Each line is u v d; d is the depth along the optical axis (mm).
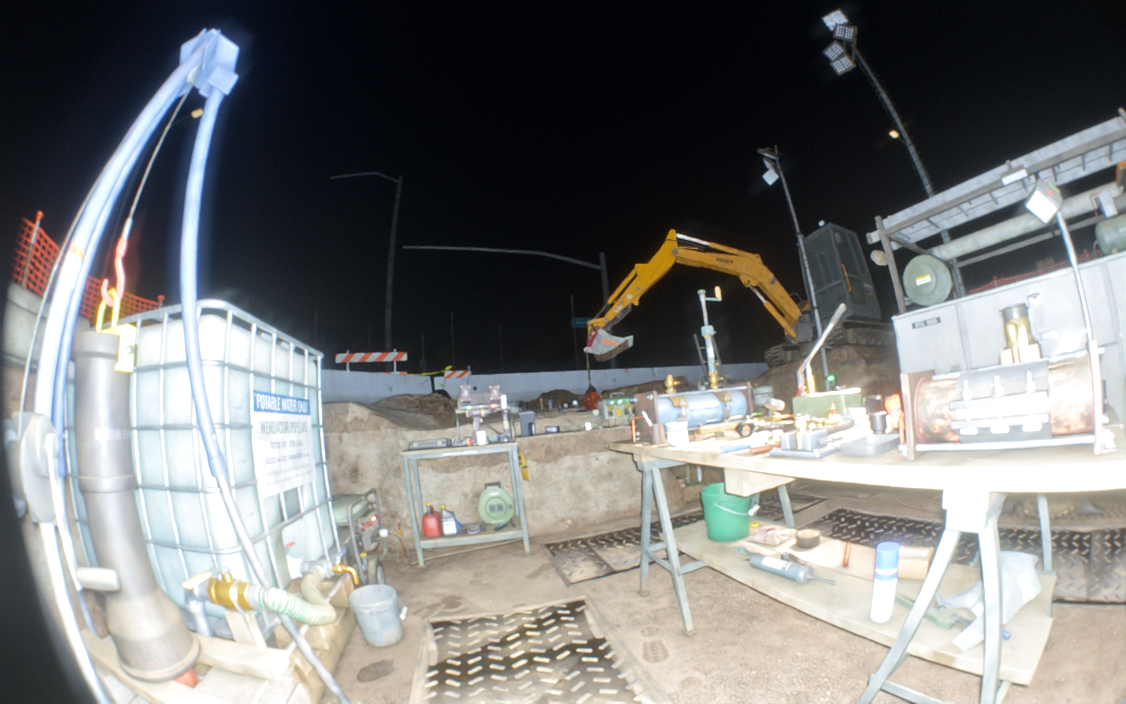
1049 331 1126
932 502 2101
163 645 194
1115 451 175
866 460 653
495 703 955
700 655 1203
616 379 10466
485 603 1777
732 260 6885
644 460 1621
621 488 3419
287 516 1003
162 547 464
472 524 2730
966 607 588
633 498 3420
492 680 1093
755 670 1036
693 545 1631
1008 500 1421
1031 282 1215
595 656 1270
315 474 1293
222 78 413
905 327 2144
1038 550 896
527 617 1617
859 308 5900
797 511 2758
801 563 1185
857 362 4964
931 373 618
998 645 300
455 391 8310
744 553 1425
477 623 1544
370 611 1222
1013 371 390
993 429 395
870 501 2554
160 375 536
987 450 460
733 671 1060
